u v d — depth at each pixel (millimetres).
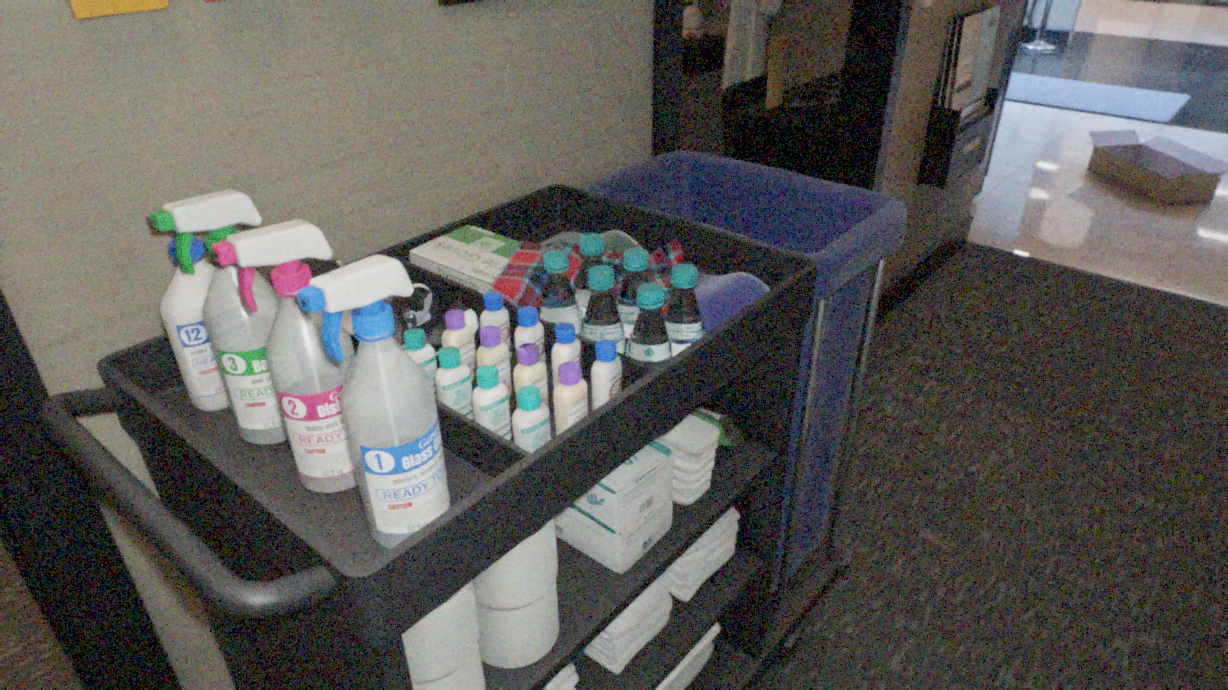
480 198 1339
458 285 1099
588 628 992
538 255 1149
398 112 1162
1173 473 2324
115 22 857
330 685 844
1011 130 5287
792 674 1762
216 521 879
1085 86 6247
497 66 1275
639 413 875
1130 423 2532
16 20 792
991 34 2911
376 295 647
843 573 1775
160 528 672
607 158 1558
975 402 2639
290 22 1000
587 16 1391
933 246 3359
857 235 1250
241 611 613
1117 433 2489
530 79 1337
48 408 822
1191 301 3221
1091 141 5062
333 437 787
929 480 2309
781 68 2948
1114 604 1918
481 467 846
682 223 1253
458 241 1205
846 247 1212
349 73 1083
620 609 1031
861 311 1449
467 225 1255
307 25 1018
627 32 1483
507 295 1064
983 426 2527
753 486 1353
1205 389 2689
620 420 849
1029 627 1864
